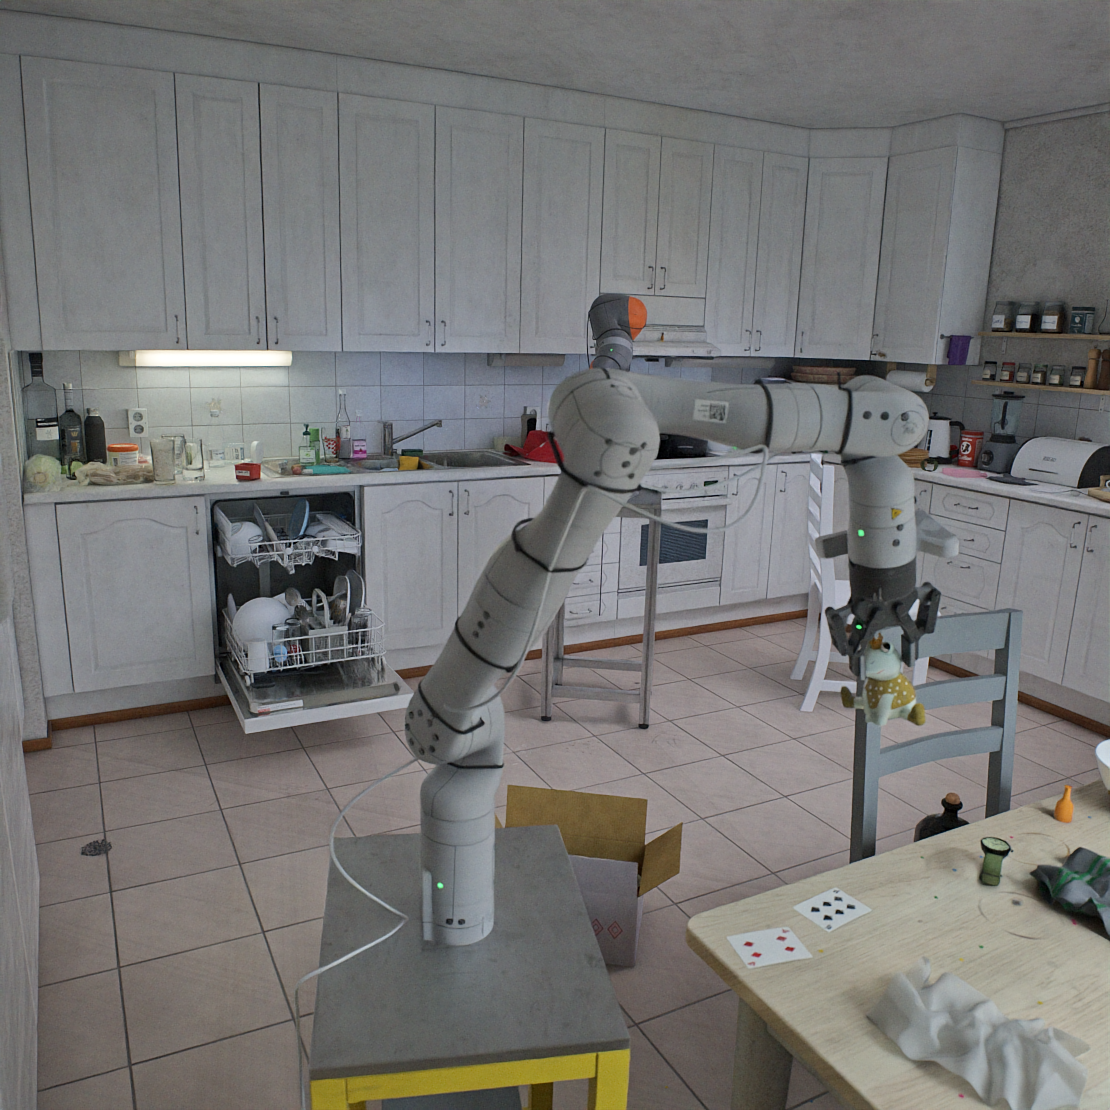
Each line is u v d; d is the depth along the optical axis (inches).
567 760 129.68
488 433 178.23
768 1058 46.54
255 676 130.65
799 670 161.71
